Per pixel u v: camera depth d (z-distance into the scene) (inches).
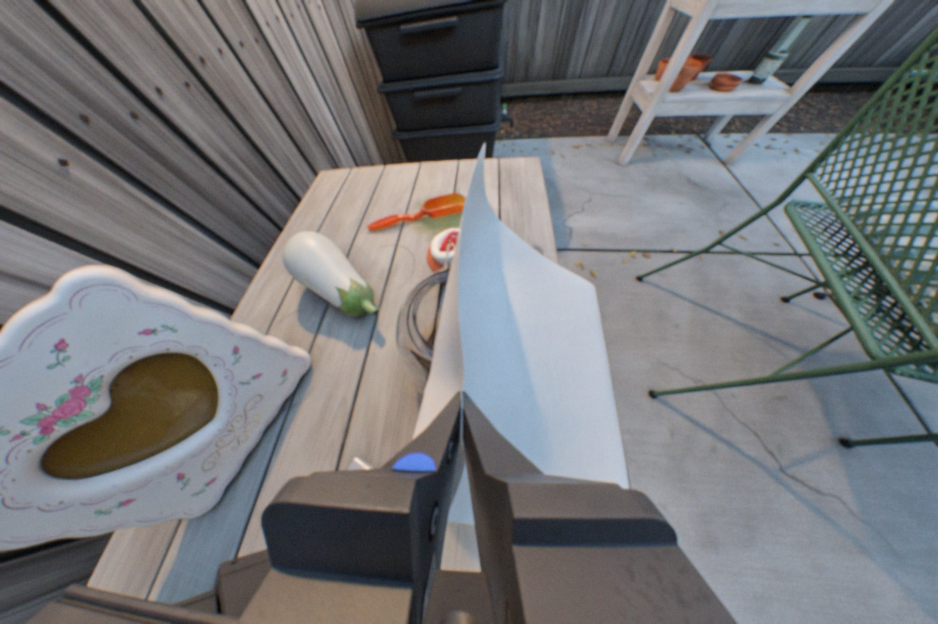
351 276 11.29
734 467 22.25
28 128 7.97
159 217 12.28
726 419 24.41
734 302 30.81
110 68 10.19
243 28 15.85
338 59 26.93
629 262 36.22
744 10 27.11
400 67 25.20
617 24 51.54
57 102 8.56
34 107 8.11
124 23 10.19
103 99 9.83
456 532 7.44
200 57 13.46
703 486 21.92
